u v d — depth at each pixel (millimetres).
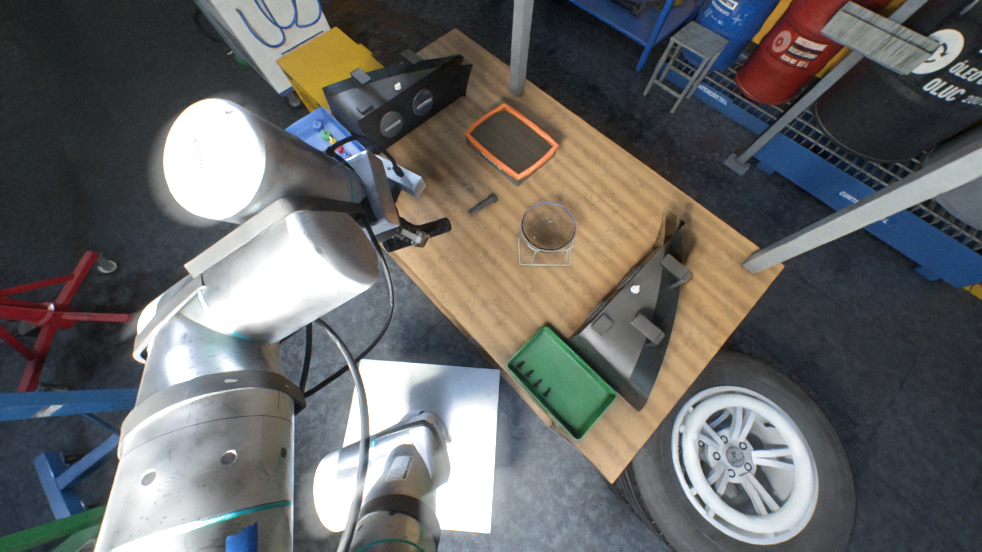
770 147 1798
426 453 473
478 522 803
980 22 1135
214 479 198
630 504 1092
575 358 766
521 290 842
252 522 199
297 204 245
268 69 1819
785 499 990
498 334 803
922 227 1546
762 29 2056
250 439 222
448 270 864
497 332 805
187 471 195
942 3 1223
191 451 201
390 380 922
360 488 182
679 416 1025
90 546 848
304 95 1761
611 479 693
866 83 1468
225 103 238
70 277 1556
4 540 703
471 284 849
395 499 374
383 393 910
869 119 1494
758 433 1123
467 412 890
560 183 955
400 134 1004
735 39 1853
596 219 912
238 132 233
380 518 352
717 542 909
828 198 1755
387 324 402
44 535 758
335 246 263
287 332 296
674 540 919
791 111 1579
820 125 1672
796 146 1704
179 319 260
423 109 990
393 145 1011
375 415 890
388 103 892
